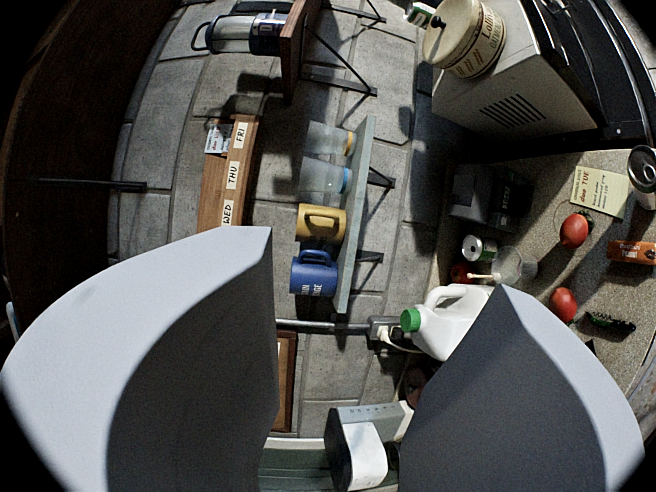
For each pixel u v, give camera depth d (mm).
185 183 480
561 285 298
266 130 502
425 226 630
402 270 631
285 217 547
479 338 51
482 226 548
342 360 642
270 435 647
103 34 147
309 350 618
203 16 378
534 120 327
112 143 381
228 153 447
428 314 404
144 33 286
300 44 345
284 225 550
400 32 512
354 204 421
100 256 411
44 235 188
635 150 92
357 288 612
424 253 637
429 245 636
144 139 428
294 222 554
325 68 499
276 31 258
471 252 476
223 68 442
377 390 691
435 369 585
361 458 402
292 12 229
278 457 751
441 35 276
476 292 410
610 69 123
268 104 490
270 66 470
